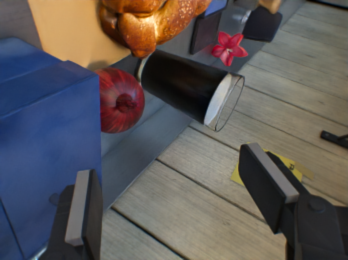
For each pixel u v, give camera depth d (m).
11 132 0.154
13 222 0.190
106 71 0.292
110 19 0.278
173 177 0.424
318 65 0.787
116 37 0.299
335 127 0.579
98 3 0.281
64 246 0.084
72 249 0.083
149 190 0.401
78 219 0.094
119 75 0.292
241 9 0.712
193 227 0.367
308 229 0.085
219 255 0.344
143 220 0.365
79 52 0.288
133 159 0.432
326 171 0.478
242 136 0.518
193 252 0.343
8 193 0.173
